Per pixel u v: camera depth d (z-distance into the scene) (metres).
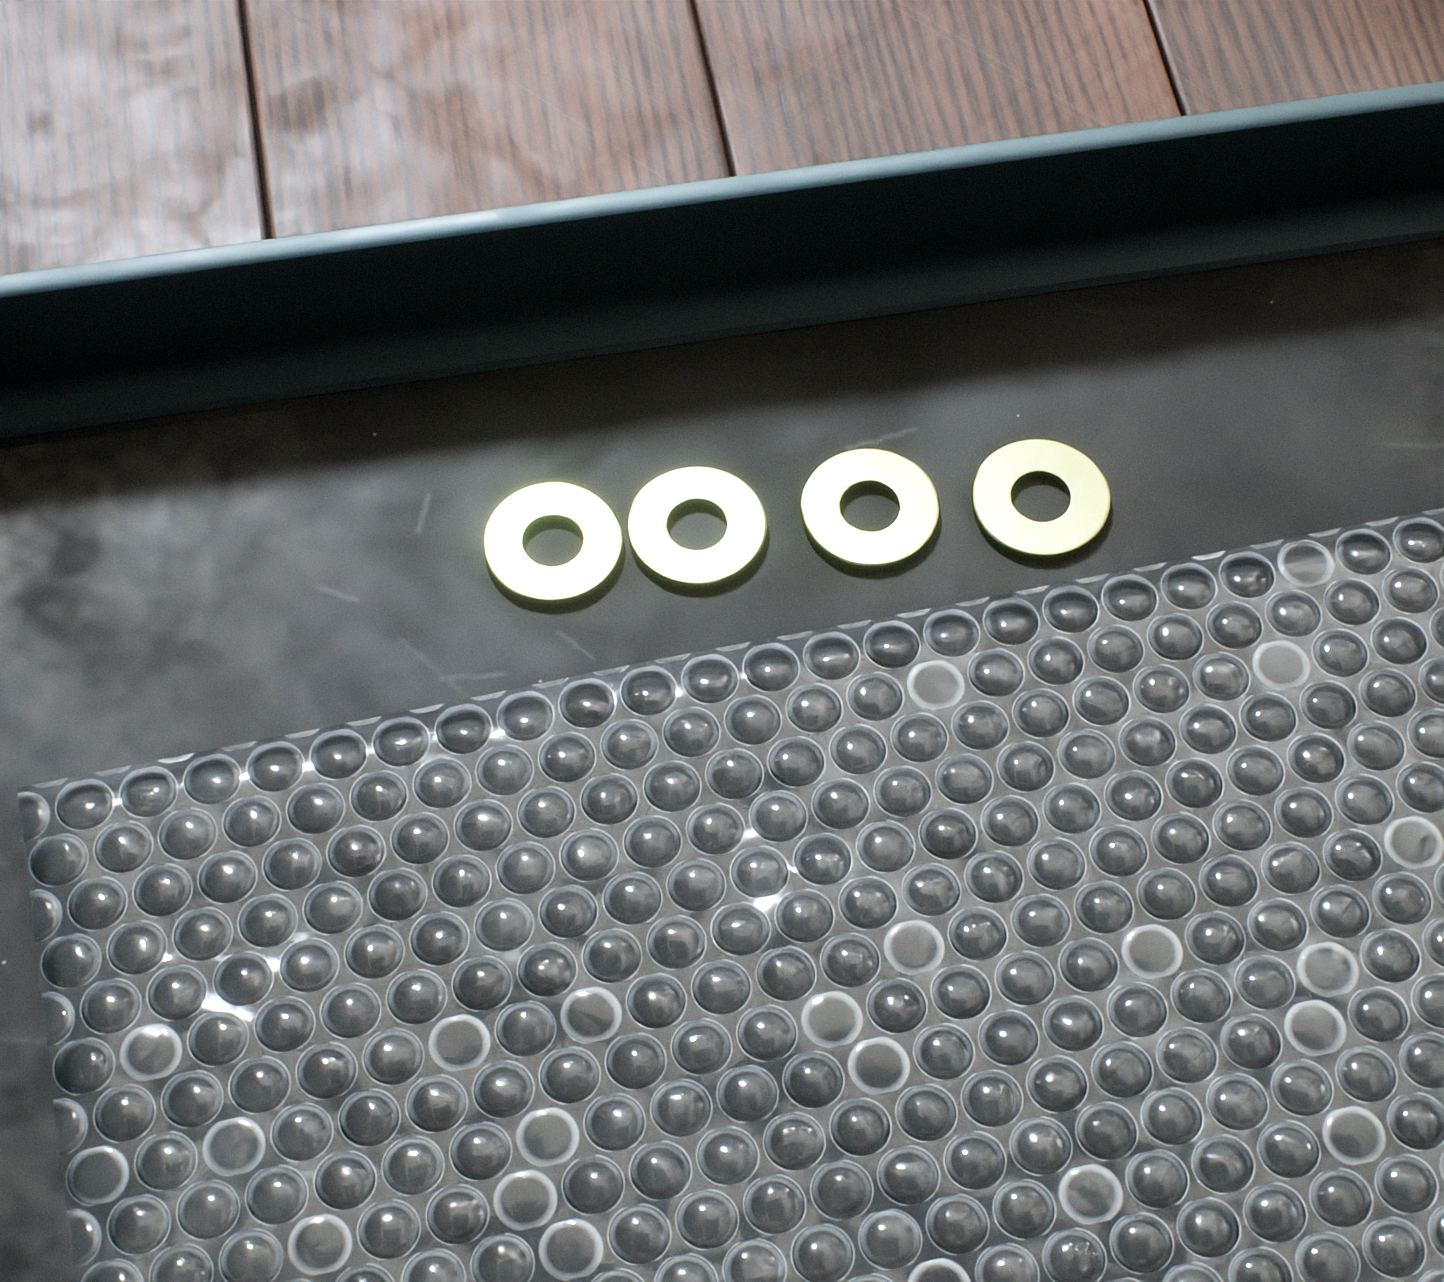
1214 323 0.540
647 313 0.541
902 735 0.495
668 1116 0.460
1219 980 0.472
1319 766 0.492
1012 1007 0.470
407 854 0.484
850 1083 0.463
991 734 0.495
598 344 0.540
